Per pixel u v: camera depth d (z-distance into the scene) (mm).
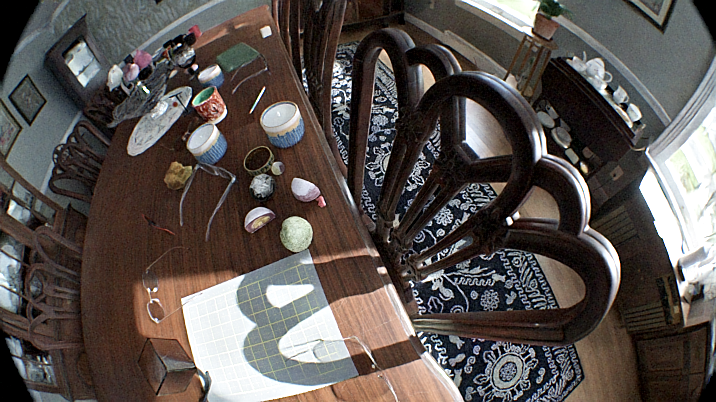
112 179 507
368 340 303
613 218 775
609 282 113
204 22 1590
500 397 749
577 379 682
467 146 285
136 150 553
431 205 362
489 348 880
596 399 561
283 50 746
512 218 237
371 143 1455
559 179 169
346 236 378
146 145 551
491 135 1463
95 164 1307
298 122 431
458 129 279
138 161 522
